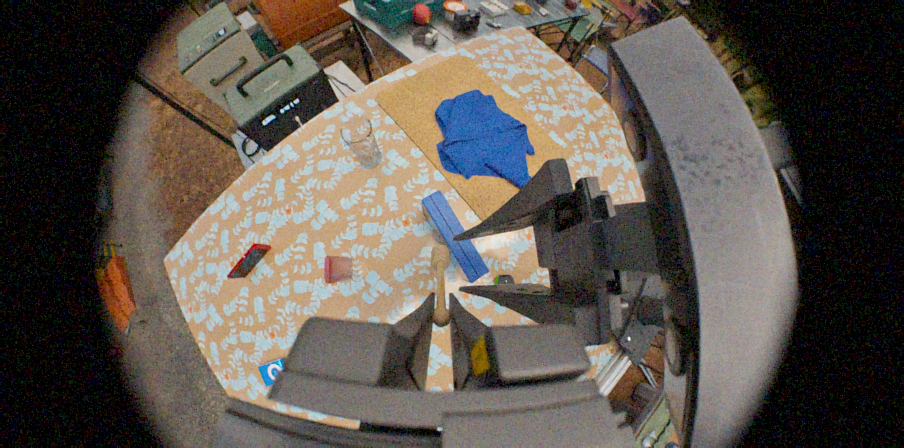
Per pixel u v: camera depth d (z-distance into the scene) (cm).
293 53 51.5
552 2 73.2
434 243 36.5
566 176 8.7
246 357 28.9
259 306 30.9
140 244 89.8
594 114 46.8
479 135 39.3
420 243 36.2
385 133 38.9
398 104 39.9
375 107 39.6
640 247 6.2
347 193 36.1
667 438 43.6
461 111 37.8
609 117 47.5
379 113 39.5
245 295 30.8
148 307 84.4
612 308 8.0
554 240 12.8
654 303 31.0
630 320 33.6
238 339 29.2
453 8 56.0
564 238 11.0
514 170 38.3
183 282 28.9
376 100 39.5
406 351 5.0
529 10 65.9
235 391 27.2
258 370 28.8
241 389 27.5
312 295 32.6
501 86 44.2
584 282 8.9
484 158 38.4
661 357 122.8
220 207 32.6
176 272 28.9
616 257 7.4
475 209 37.9
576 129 44.8
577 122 45.3
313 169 36.1
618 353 36.1
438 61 43.6
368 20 56.9
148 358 77.4
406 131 39.0
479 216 37.7
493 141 39.9
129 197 92.2
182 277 29.0
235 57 61.0
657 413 46.0
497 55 46.3
